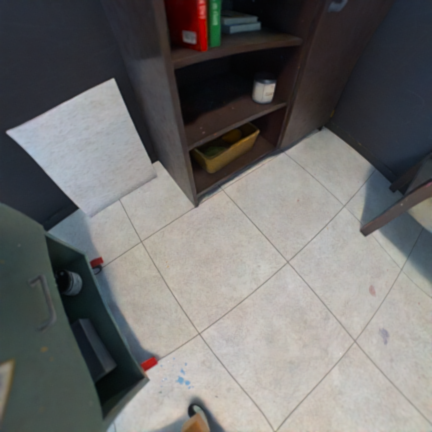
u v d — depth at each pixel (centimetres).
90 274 59.1
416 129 67.2
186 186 75.5
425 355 52.8
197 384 52.4
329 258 72.6
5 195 55.0
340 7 36.8
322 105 80.4
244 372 54.3
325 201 85.6
